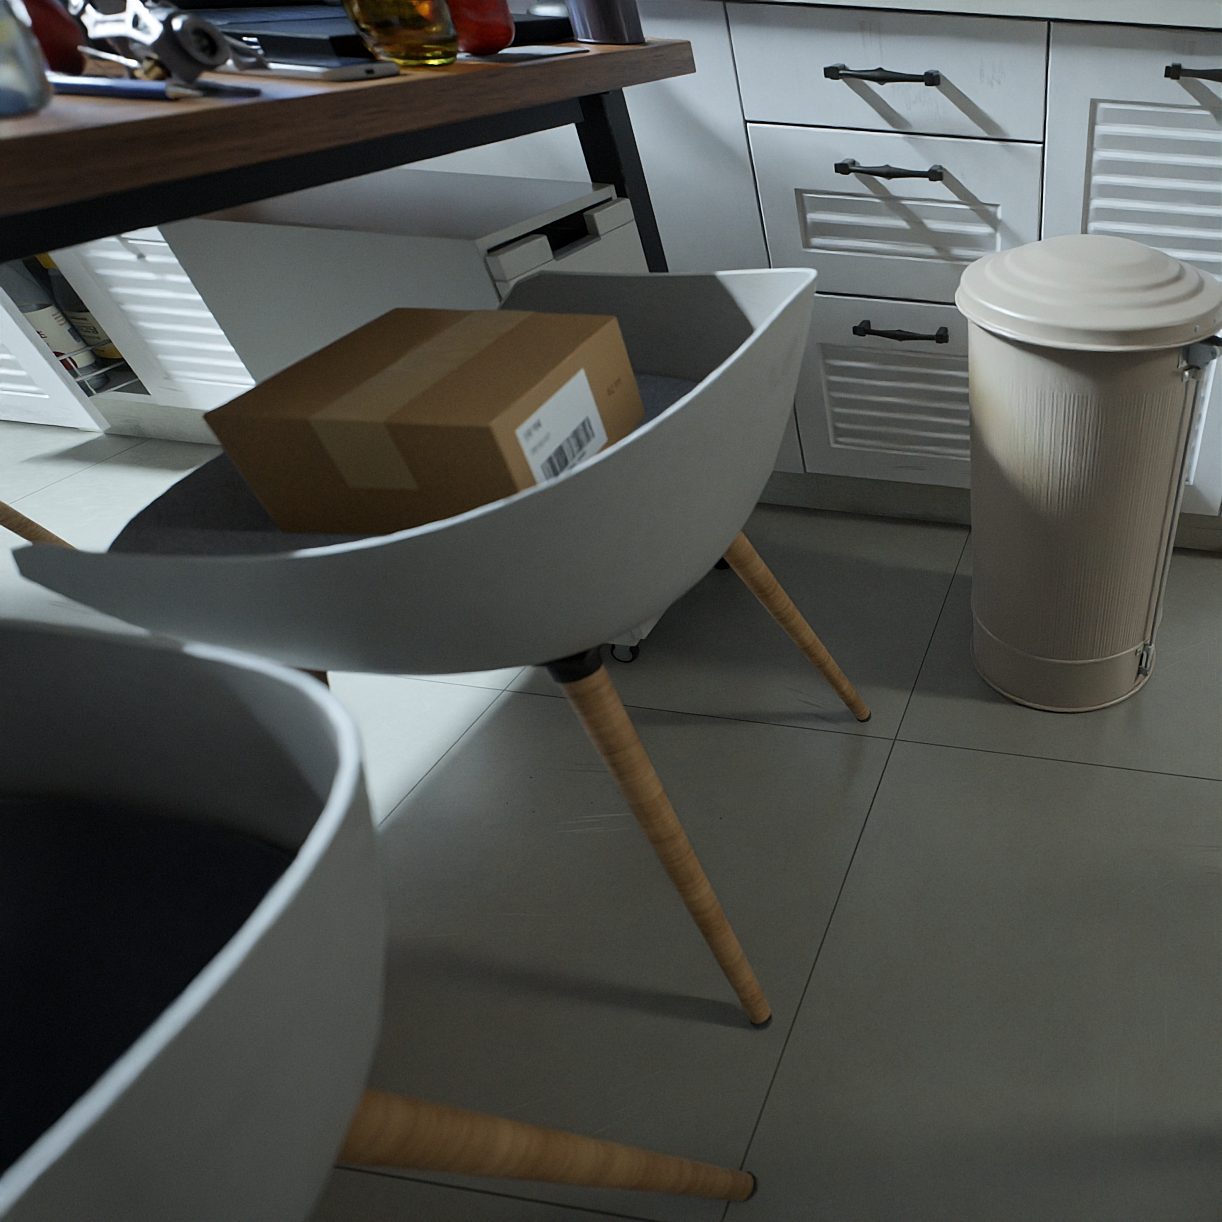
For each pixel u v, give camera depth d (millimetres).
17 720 398
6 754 407
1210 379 1265
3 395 1461
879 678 1223
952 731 1146
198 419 1635
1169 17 960
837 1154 738
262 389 550
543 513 441
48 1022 318
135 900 359
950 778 1080
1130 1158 746
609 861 961
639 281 796
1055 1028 833
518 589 475
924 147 1101
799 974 866
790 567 1432
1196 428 1322
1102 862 990
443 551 431
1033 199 1126
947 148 1098
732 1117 757
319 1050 258
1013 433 918
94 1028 317
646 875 949
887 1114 765
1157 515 1001
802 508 1584
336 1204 693
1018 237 1161
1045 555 1005
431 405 542
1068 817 1040
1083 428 883
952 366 1307
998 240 1170
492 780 1045
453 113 677
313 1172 283
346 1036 279
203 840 385
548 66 771
